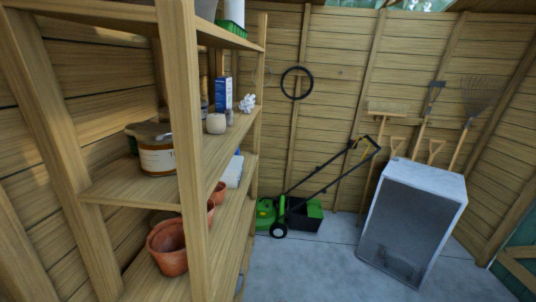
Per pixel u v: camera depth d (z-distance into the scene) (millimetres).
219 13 1205
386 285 1670
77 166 435
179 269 650
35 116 374
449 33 1696
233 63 1848
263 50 1238
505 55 1736
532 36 1677
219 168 582
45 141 392
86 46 526
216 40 557
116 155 648
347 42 1763
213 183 514
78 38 506
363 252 1824
